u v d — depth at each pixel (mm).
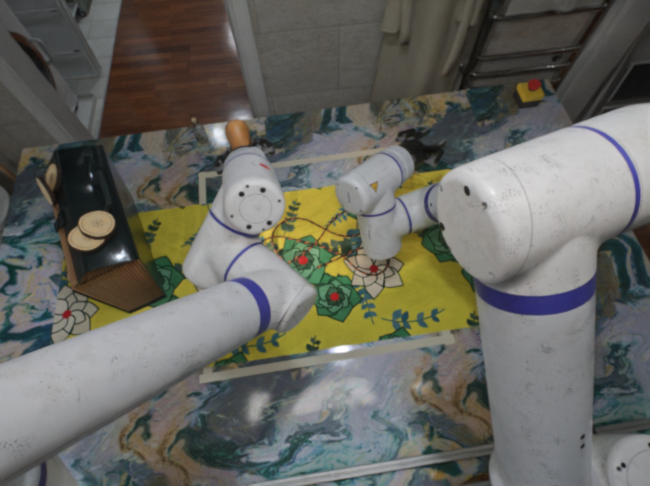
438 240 1186
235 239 688
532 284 417
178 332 465
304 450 956
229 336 529
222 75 2701
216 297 541
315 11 1439
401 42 1405
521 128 1362
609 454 673
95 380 378
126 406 409
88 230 885
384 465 919
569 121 1369
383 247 987
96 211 925
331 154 1340
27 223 1259
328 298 1118
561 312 426
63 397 353
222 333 517
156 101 2615
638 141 394
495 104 1413
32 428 330
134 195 1293
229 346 536
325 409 994
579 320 436
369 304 1107
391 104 1429
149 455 962
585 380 479
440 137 1356
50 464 713
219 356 529
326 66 1657
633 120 411
